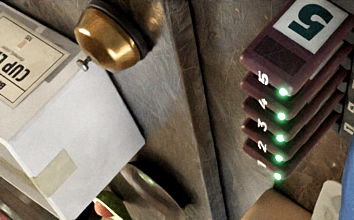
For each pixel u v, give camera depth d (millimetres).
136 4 970
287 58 652
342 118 800
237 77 1026
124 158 1302
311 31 660
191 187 1353
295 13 668
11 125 1144
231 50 983
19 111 1154
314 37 658
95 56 1025
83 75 1172
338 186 944
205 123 1175
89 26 1014
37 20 1251
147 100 1187
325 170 1055
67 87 1161
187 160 1265
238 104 1084
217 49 1006
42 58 1196
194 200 1395
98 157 1260
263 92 685
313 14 667
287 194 1202
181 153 1260
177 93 1090
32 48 1212
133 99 1224
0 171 1327
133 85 1180
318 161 1049
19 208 3825
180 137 1209
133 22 1015
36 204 3828
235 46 968
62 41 1206
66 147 1204
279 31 662
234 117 1124
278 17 668
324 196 992
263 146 755
